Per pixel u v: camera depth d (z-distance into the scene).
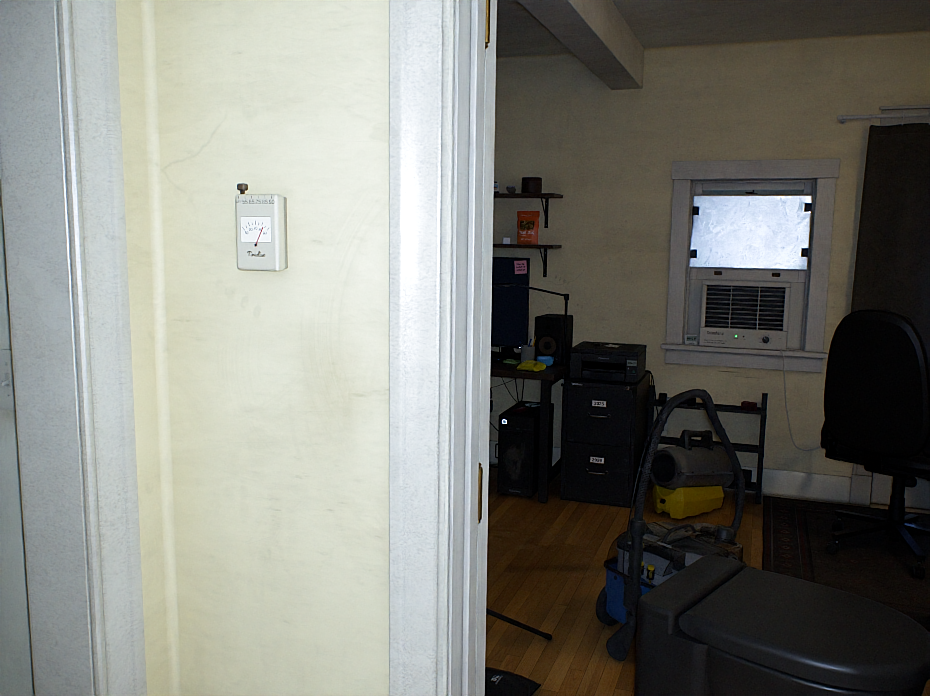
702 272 4.842
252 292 1.344
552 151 5.000
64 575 1.309
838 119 4.377
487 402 1.397
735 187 4.764
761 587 2.260
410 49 1.183
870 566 3.764
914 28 4.197
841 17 4.006
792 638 1.975
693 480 4.351
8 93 1.220
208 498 1.429
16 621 1.630
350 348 1.295
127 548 1.354
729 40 4.505
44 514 1.307
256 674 1.443
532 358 4.765
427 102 1.186
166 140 1.362
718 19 4.072
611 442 4.527
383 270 1.259
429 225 1.209
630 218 4.894
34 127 1.212
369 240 1.260
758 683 1.969
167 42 1.337
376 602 1.340
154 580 1.443
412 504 1.278
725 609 2.124
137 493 1.361
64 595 1.315
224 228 1.346
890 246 4.373
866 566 3.764
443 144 1.186
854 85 4.403
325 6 1.235
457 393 1.258
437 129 1.187
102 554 1.308
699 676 2.072
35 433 1.291
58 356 1.254
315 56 1.251
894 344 3.512
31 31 1.191
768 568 3.726
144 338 1.382
